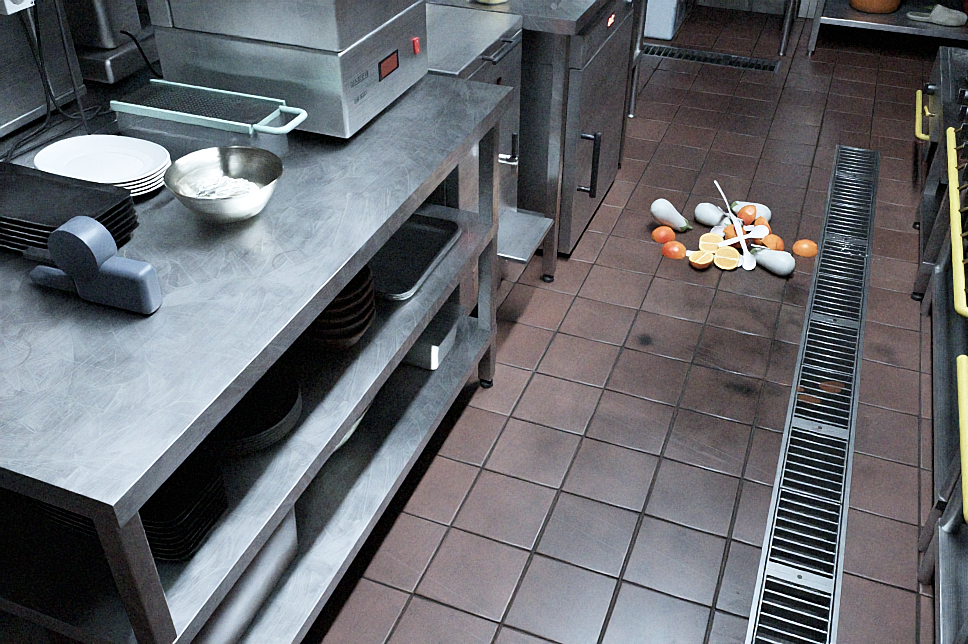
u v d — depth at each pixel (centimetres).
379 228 153.0
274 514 145.6
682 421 239.8
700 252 300.4
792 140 379.5
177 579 134.7
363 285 171.4
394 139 180.7
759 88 425.3
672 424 239.4
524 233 255.8
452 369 225.1
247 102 170.9
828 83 430.4
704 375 255.2
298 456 155.5
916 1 468.0
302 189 163.6
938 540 186.2
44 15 179.0
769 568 201.2
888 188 345.4
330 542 181.1
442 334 219.6
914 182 349.6
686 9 498.6
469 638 186.5
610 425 238.3
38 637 163.3
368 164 171.7
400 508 215.0
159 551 135.5
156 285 131.1
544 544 206.4
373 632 187.7
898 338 269.3
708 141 378.4
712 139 379.9
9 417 114.5
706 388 250.7
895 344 267.0
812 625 202.1
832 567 202.4
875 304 283.6
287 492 148.8
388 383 220.7
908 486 221.3
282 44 169.8
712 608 193.2
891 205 334.8
